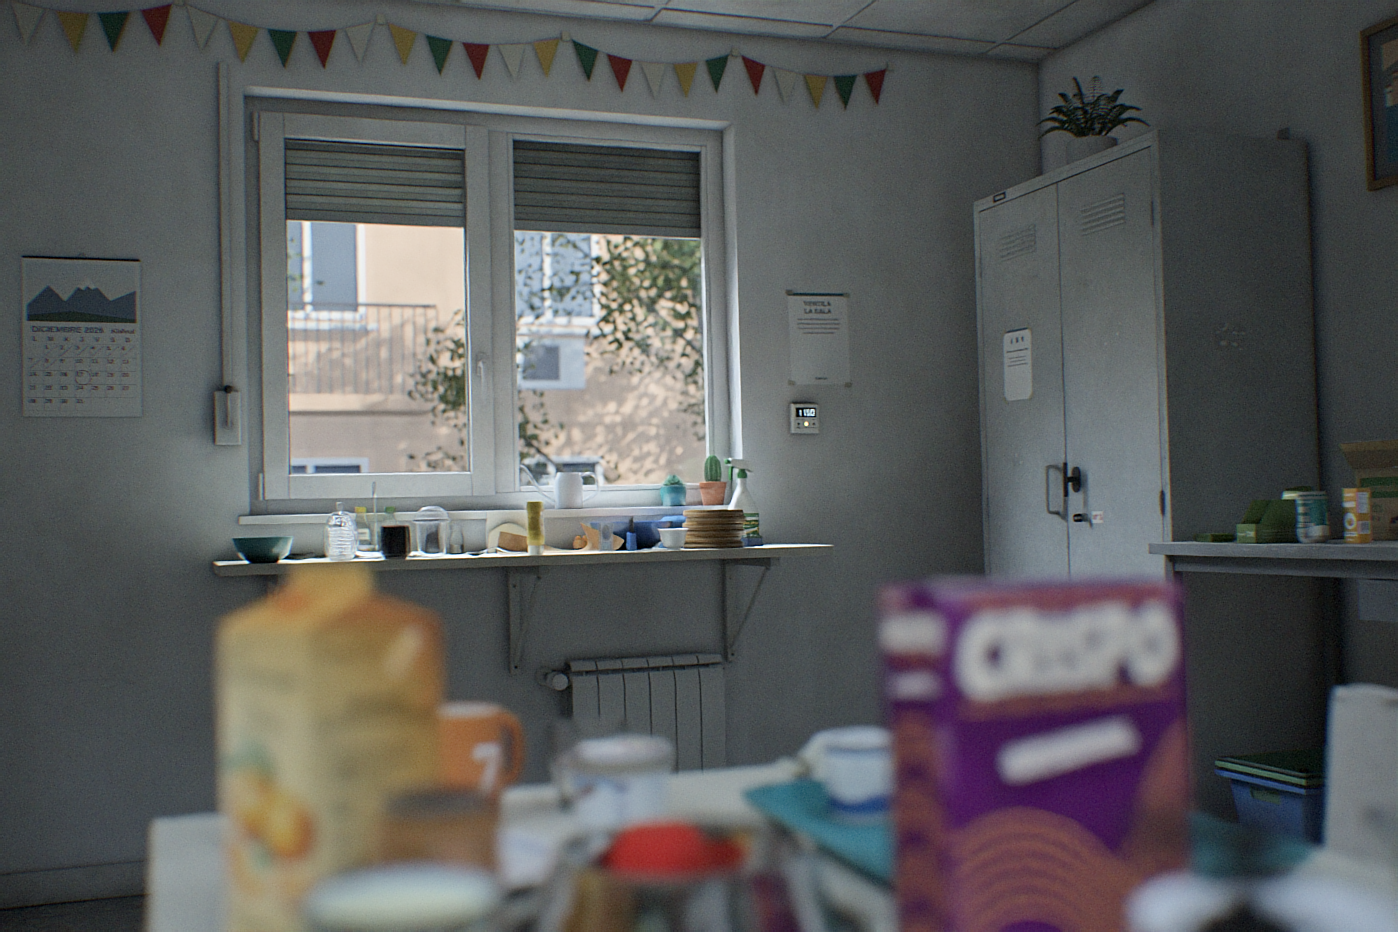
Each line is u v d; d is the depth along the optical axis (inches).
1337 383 150.93
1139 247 150.04
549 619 174.43
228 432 161.50
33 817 154.34
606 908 31.80
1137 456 150.76
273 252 168.08
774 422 185.46
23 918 148.72
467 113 177.32
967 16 181.80
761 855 36.42
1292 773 130.55
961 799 29.53
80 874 155.19
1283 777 131.39
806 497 186.60
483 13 174.44
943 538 193.20
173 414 160.70
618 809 45.79
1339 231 150.42
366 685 31.44
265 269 167.70
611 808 45.80
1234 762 137.58
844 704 187.34
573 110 178.04
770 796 49.24
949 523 193.60
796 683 185.14
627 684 172.34
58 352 156.73
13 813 153.69
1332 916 21.89
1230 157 150.18
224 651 32.74
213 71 163.51
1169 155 147.55
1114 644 31.17
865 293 190.60
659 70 181.44
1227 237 149.66
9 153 155.97
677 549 163.48
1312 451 152.41
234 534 162.43
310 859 30.30
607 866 36.34
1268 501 135.14
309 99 170.66
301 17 167.07
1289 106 156.82
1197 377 147.69
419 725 32.35
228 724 32.56
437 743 32.68
